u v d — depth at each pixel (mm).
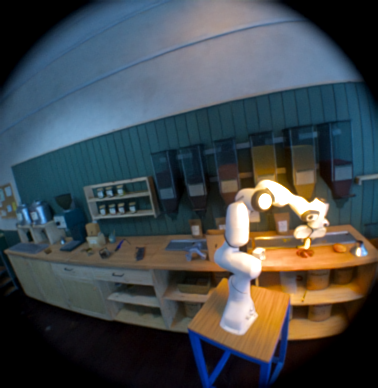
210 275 1647
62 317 2103
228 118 1503
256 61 1362
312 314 1402
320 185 1420
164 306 1643
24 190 2516
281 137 1412
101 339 1752
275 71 1342
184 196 1789
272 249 1357
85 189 2004
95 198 2099
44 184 2337
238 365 1310
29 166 2353
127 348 1625
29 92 2099
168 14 1440
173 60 1538
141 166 1842
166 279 1750
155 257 1564
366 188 1310
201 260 1401
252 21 1284
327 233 1365
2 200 2831
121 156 1881
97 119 1897
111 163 1936
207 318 984
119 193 1901
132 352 1577
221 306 1050
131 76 1679
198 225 1747
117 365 1445
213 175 1656
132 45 1599
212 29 1385
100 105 1847
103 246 1964
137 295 1846
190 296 1574
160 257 1550
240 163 1564
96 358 1521
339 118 1260
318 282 1296
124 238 2086
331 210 1437
